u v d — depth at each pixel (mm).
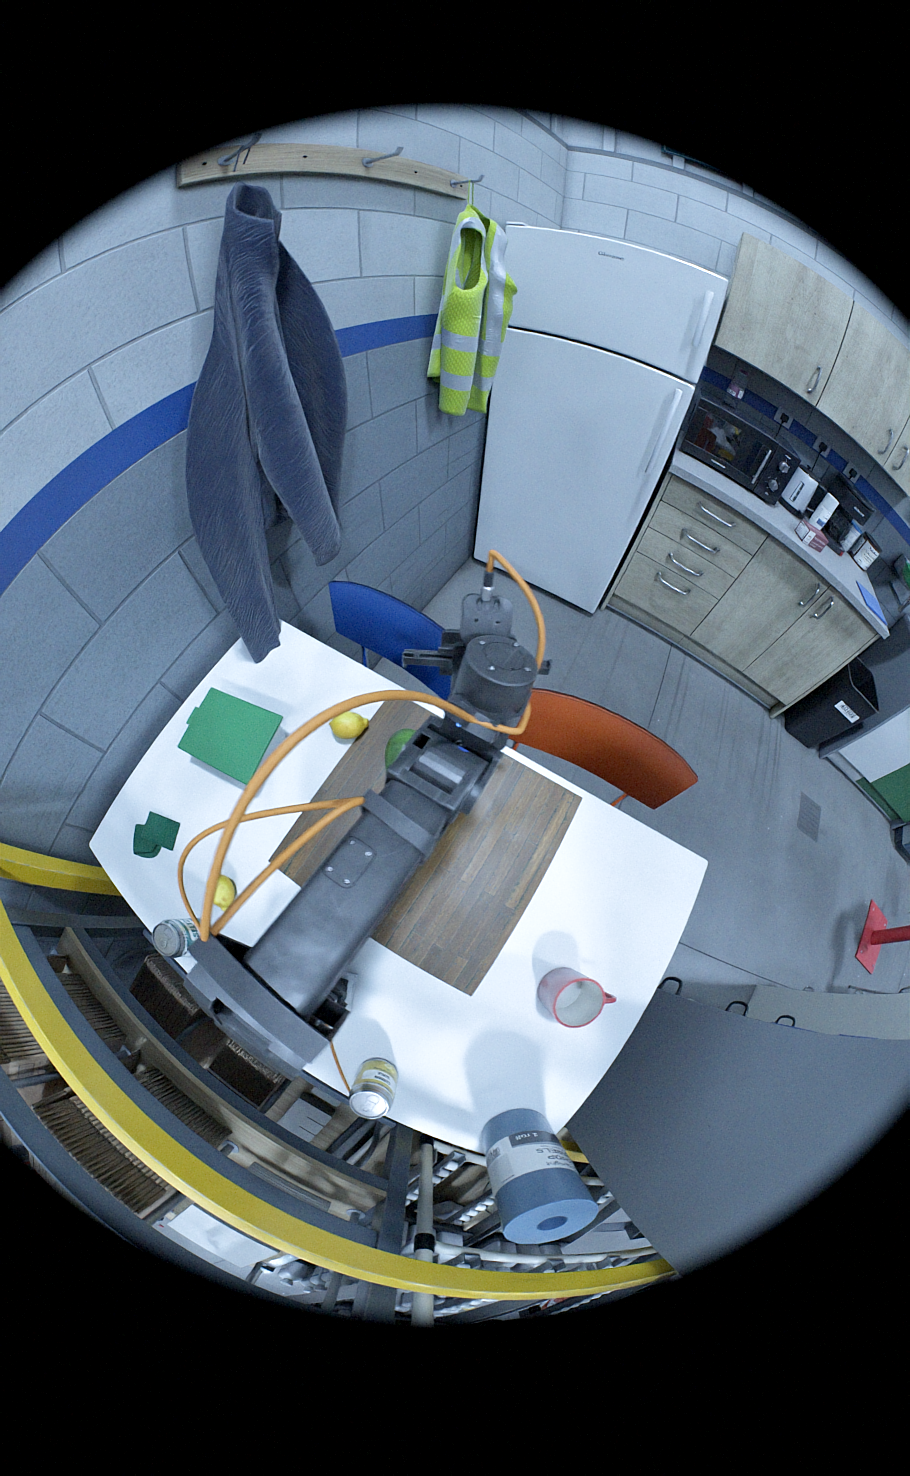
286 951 178
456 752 297
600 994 425
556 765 1446
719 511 1020
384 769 666
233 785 644
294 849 212
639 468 1024
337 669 756
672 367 647
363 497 948
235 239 140
